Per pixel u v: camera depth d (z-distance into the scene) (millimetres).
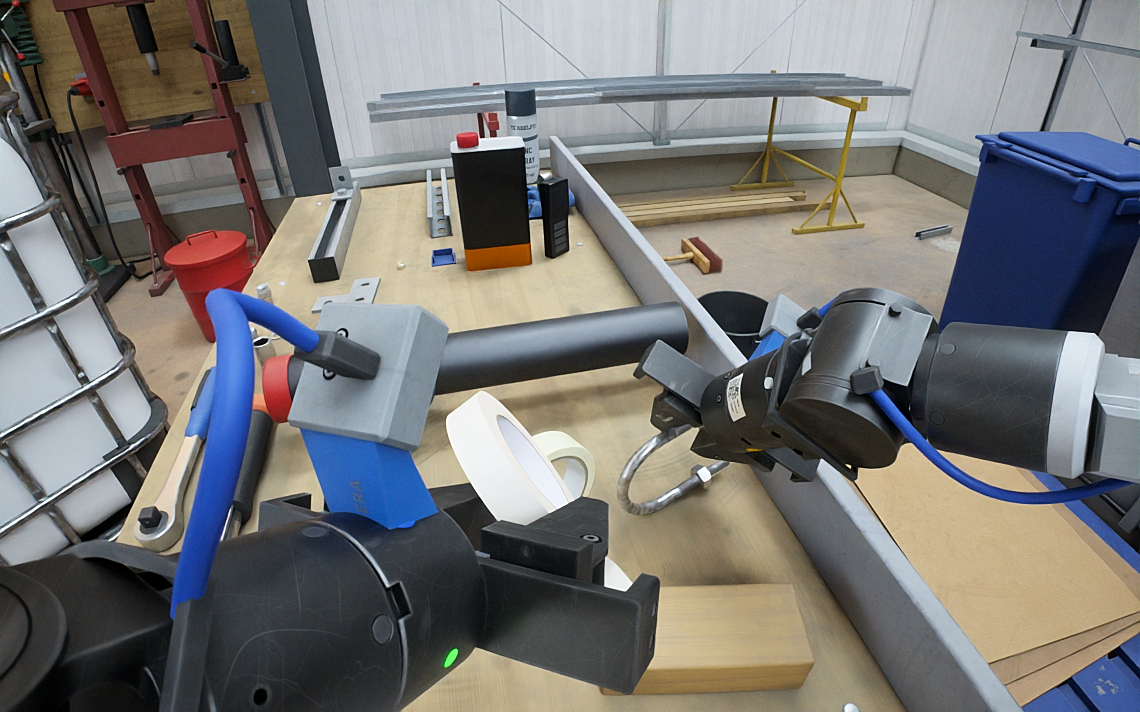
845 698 352
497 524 179
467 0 3054
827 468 421
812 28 3608
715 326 592
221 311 82
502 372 545
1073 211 1395
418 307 141
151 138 2480
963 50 3540
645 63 3499
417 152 3463
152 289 2690
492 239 859
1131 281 1274
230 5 2562
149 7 2459
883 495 1386
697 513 488
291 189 3206
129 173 2548
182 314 2551
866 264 2867
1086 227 1368
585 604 147
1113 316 1341
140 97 2668
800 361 304
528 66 3343
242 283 2268
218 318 81
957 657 296
